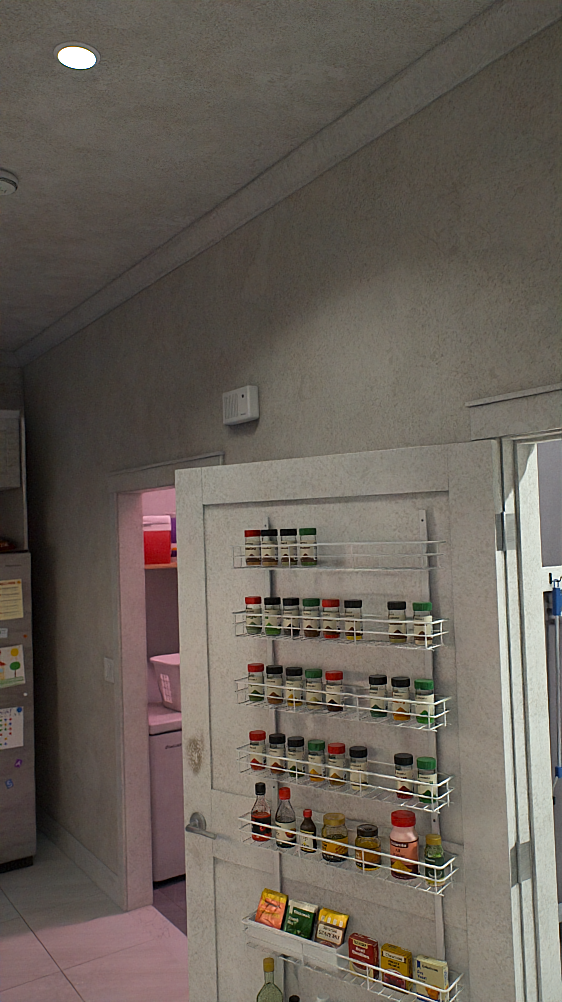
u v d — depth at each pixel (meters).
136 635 4.057
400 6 1.900
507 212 1.960
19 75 2.132
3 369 5.313
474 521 1.968
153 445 3.675
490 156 2.003
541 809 1.981
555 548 3.132
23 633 4.526
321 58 2.097
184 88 2.217
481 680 1.956
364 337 2.415
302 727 2.280
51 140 2.484
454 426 2.112
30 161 2.619
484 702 1.951
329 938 2.147
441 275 2.146
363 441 2.424
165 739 4.266
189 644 2.527
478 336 2.040
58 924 3.879
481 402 1.998
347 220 2.478
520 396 1.900
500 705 1.927
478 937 1.958
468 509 1.977
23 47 2.012
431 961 1.964
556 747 3.083
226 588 2.450
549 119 1.857
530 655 1.985
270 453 2.855
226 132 2.467
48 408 4.939
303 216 2.672
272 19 1.931
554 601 3.046
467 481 1.979
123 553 4.038
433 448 2.034
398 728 2.099
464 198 2.076
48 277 3.795
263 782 2.362
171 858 4.256
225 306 3.111
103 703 4.224
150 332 3.688
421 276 2.210
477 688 1.962
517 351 1.938
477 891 1.960
